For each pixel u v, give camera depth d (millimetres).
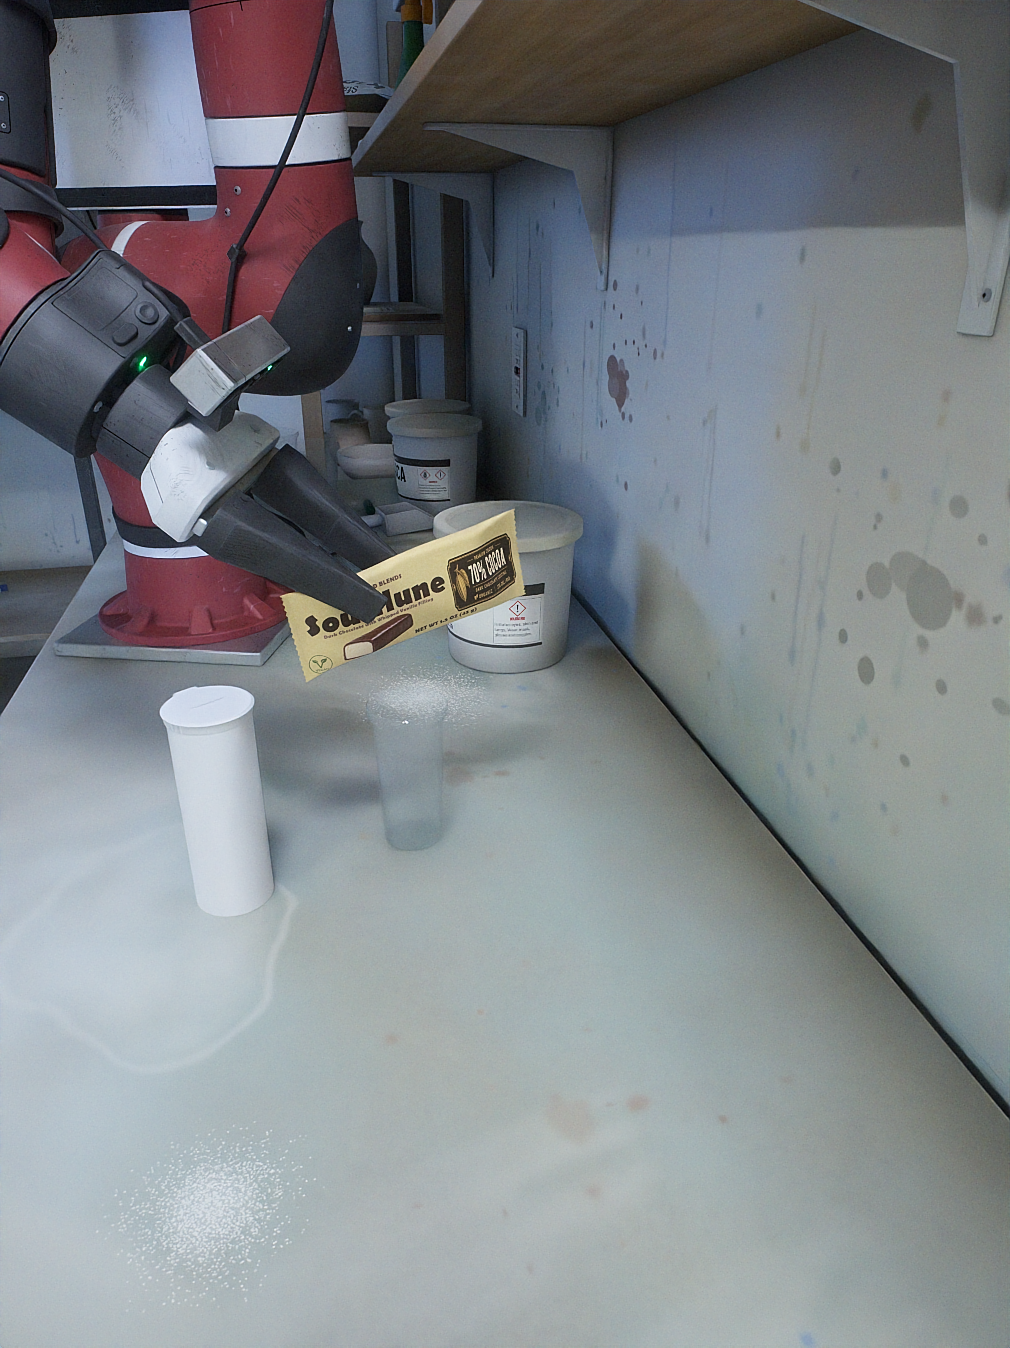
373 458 1947
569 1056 471
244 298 716
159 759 748
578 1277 369
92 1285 367
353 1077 459
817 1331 350
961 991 480
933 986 502
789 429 600
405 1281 368
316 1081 457
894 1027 487
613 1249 380
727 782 713
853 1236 384
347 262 729
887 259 487
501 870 612
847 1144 424
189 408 503
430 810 678
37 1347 346
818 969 527
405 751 759
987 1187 404
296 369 754
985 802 449
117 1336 350
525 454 1325
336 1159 418
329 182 691
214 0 621
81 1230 388
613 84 648
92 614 1049
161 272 729
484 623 875
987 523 432
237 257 698
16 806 685
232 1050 475
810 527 585
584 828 656
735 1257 376
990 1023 460
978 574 440
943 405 454
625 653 965
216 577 944
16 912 575
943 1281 367
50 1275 371
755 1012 497
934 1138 426
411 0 1250
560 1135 428
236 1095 450
